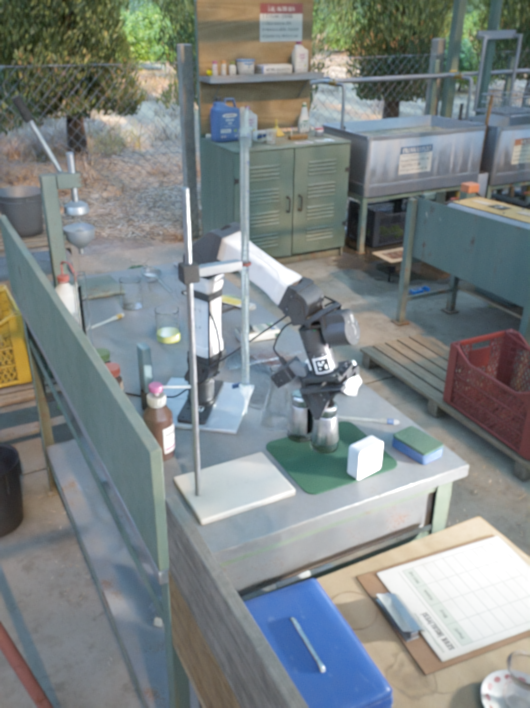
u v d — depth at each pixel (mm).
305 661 1066
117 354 1946
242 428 1612
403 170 5242
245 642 851
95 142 8598
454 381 3124
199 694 1110
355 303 4496
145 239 5667
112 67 7760
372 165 5097
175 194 6984
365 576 1331
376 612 1258
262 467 1453
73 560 2410
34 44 7147
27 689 1700
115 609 1963
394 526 1517
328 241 5212
